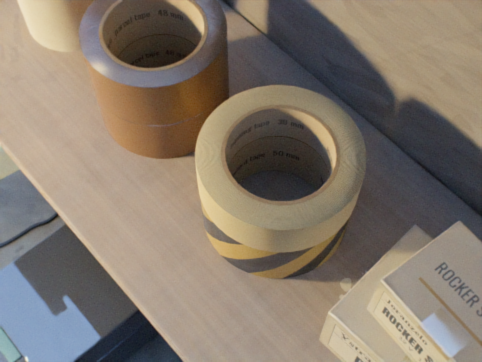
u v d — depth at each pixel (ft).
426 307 1.259
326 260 1.693
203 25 1.689
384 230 1.739
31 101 1.950
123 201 1.785
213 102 1.747
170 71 1.601
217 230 1.595
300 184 1.808
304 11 1.844
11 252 3.579
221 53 1.644
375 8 1.607
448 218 1.756
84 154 1.859
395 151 1.859
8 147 1.872
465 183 1.744
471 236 1.331
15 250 3.585
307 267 1.650
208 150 1.529
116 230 1.743
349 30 1.738
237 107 1.588
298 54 2.002
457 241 1.326
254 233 1.469
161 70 1.603
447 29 1.464
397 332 1.356
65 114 1.927
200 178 1.492
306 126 1.616
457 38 1.457
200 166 1.507
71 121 1.914
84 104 1.944
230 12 2.119
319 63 1.942
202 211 1.702
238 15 2.112
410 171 1.827
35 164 1.844
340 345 1.504
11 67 2.013
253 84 1.977
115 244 1.723
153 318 1.626
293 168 1.802
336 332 1.469
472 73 1.485
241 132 1.610
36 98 1.955
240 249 1.582
